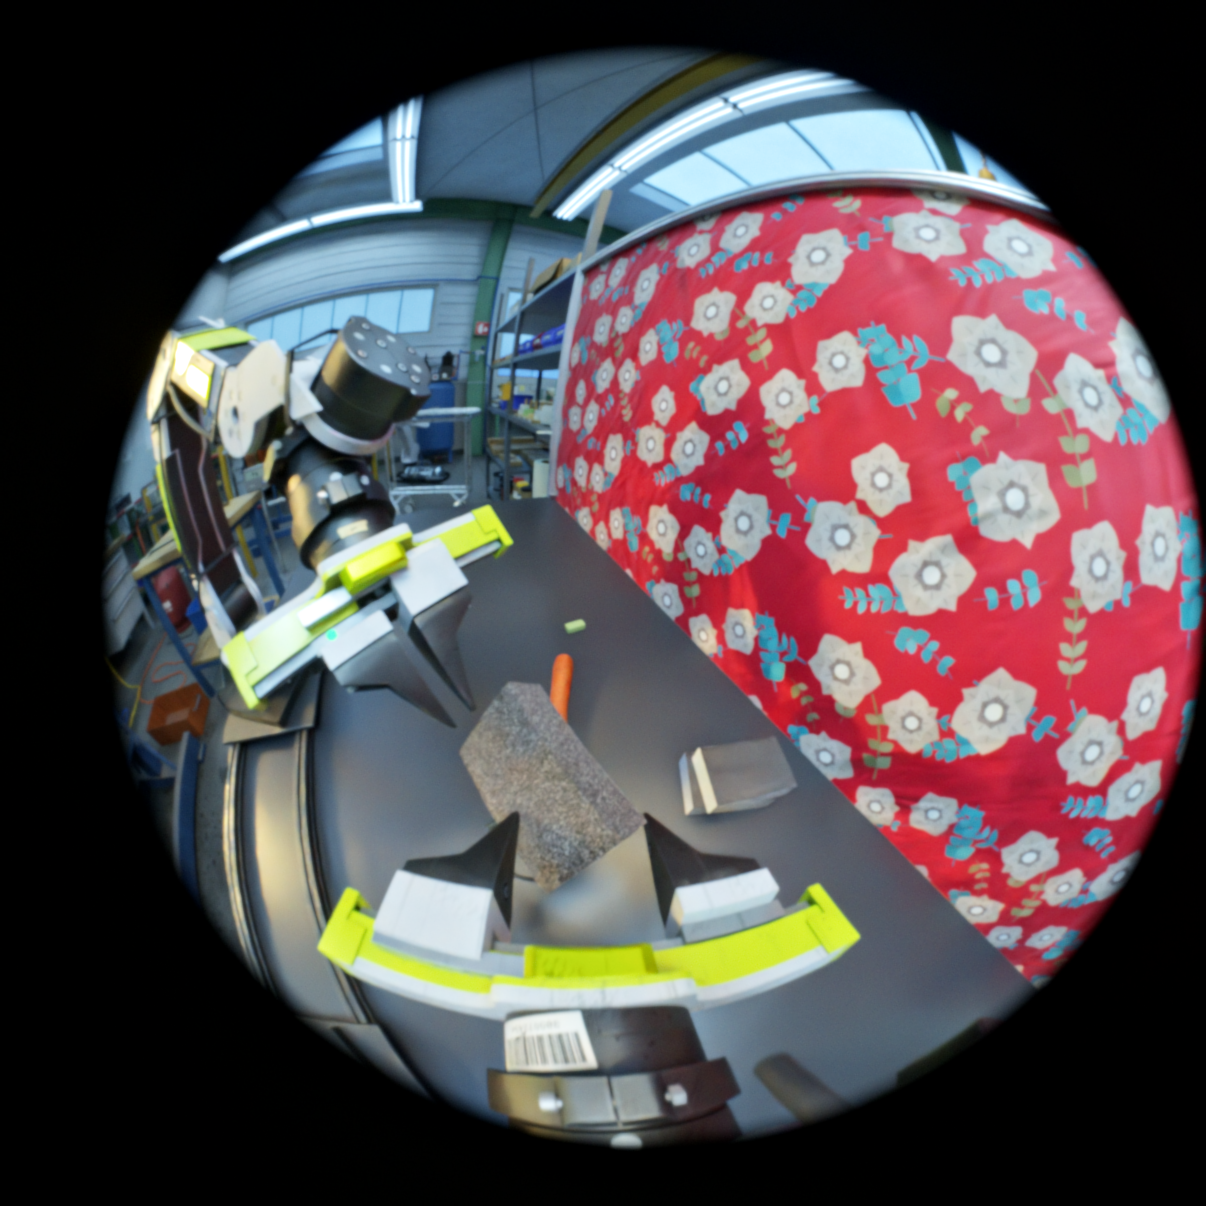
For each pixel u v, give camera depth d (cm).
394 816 20.4
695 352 38.5
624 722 37.9
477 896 6.4
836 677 32.6
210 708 42.1
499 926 6.5
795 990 12.3
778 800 31.6
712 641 49.5
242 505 51.7
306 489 9.3
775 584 37.8
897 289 15.1
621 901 20.5
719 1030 9.2
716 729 39.4
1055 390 7.3
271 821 11.3
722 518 42.7
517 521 78.3
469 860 8.2
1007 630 16.3
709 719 40.6
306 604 9.4
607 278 50.0
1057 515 10.8
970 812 17.9
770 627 39.7
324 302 138.8
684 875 9.1
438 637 14.0
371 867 15.0
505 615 49.0
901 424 21.0
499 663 40.9
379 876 14.7
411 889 5.6
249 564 107.0
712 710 42.0
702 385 39.4
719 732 39.1
